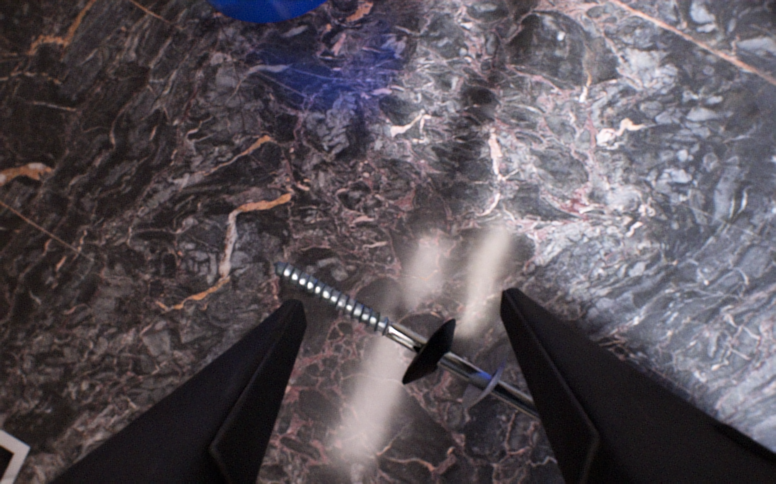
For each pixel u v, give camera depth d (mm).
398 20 365
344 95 361
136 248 364
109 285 362
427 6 364
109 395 348
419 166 344
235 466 58
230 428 58
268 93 370
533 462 302
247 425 63
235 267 351
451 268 329
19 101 400
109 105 388
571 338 72
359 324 332
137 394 345
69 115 391
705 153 319
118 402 346
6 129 397
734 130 319
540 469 301
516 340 85
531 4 352
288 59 372
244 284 348
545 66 343
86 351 356
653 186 320
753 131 317
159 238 363
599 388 58
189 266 356
